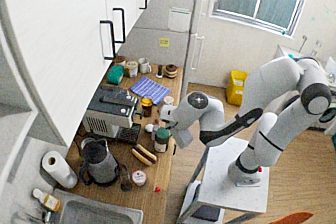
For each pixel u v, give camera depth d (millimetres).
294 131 579
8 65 220
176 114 730
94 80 538
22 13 199
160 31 1375
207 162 1017
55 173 721
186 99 656
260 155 655
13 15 181
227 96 2616
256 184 925
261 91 523
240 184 932
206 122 679
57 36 311
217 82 2745
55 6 275
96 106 898
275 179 1881
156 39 1431
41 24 253
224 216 1624
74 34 373
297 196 1721
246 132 2299
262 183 937
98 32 497
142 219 816
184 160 2016
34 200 663
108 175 863
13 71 232
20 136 267
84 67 459
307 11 1658
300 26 1838
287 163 2017
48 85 316
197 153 2079
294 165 1996
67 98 398
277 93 504
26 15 209
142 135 1129
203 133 671
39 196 631
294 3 2866
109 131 1002
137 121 1191
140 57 1576
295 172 1931
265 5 3114
